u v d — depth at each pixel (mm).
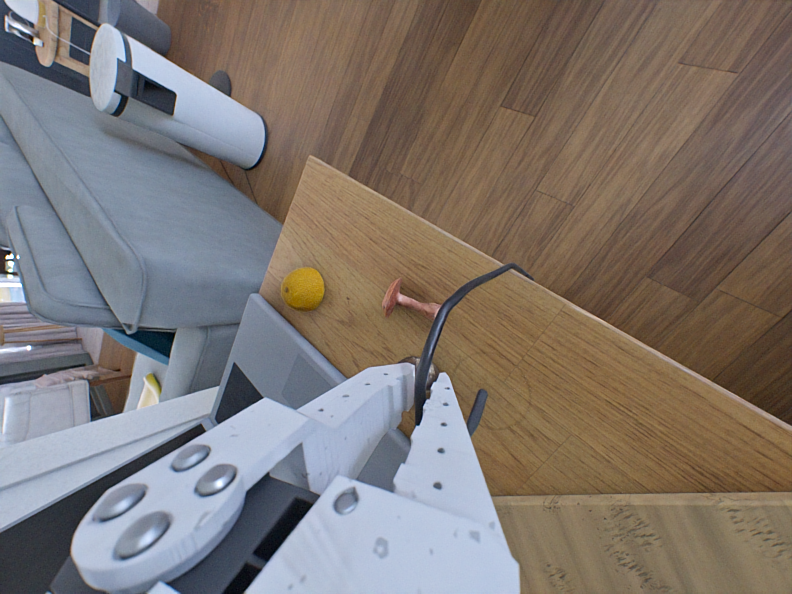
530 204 867
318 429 66
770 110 621
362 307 279
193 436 387
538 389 200
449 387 96
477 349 222
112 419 469
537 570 197
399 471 60
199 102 1222
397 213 255
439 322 106
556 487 197
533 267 869
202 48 1802
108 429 454
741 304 652
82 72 1741
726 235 660
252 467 51
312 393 298
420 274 245
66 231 841
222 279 708
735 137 648
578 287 811
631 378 174
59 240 795
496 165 914
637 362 172
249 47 1555
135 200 810
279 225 1327
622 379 176
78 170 806
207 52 1774
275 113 1466
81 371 2432
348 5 1197
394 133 1105
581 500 183
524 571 201
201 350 781
